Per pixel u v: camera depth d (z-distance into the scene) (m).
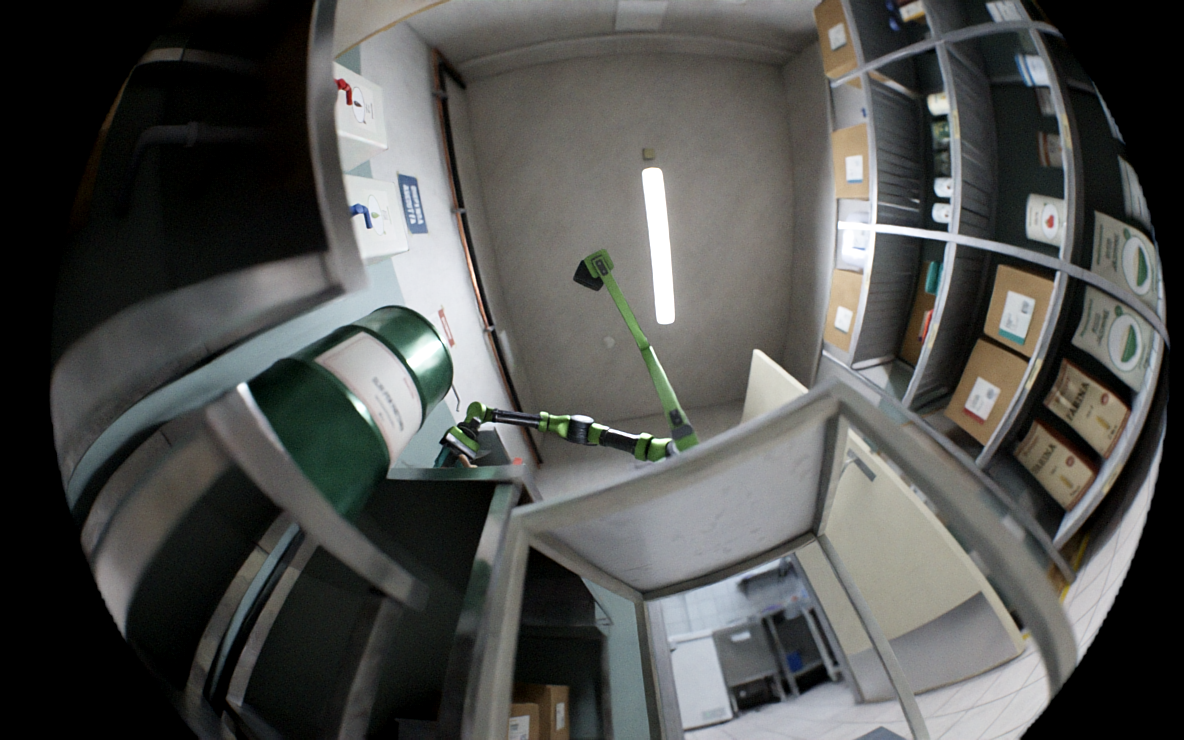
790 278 2.226
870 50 0.470
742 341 2.499
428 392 0.488
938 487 0.137
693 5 0.804
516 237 1.972
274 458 0.130
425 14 0.583
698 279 2.210
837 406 0.289
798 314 2.243
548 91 1.459
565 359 2.478
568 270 2.123
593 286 0.794
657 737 0.259
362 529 0.544
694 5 0.803
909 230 0.688
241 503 0.135
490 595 0.301
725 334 2.456
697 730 0.918
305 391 0.238
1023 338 0.319
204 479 0.067
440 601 0.732
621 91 1.492
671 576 0.548
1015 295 0.329
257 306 0.117
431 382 0.499
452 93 1.204
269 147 0.114
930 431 0.703
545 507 0.375
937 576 0.385
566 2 0.769
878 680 0.392
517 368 2.301
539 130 1.603
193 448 0.064
